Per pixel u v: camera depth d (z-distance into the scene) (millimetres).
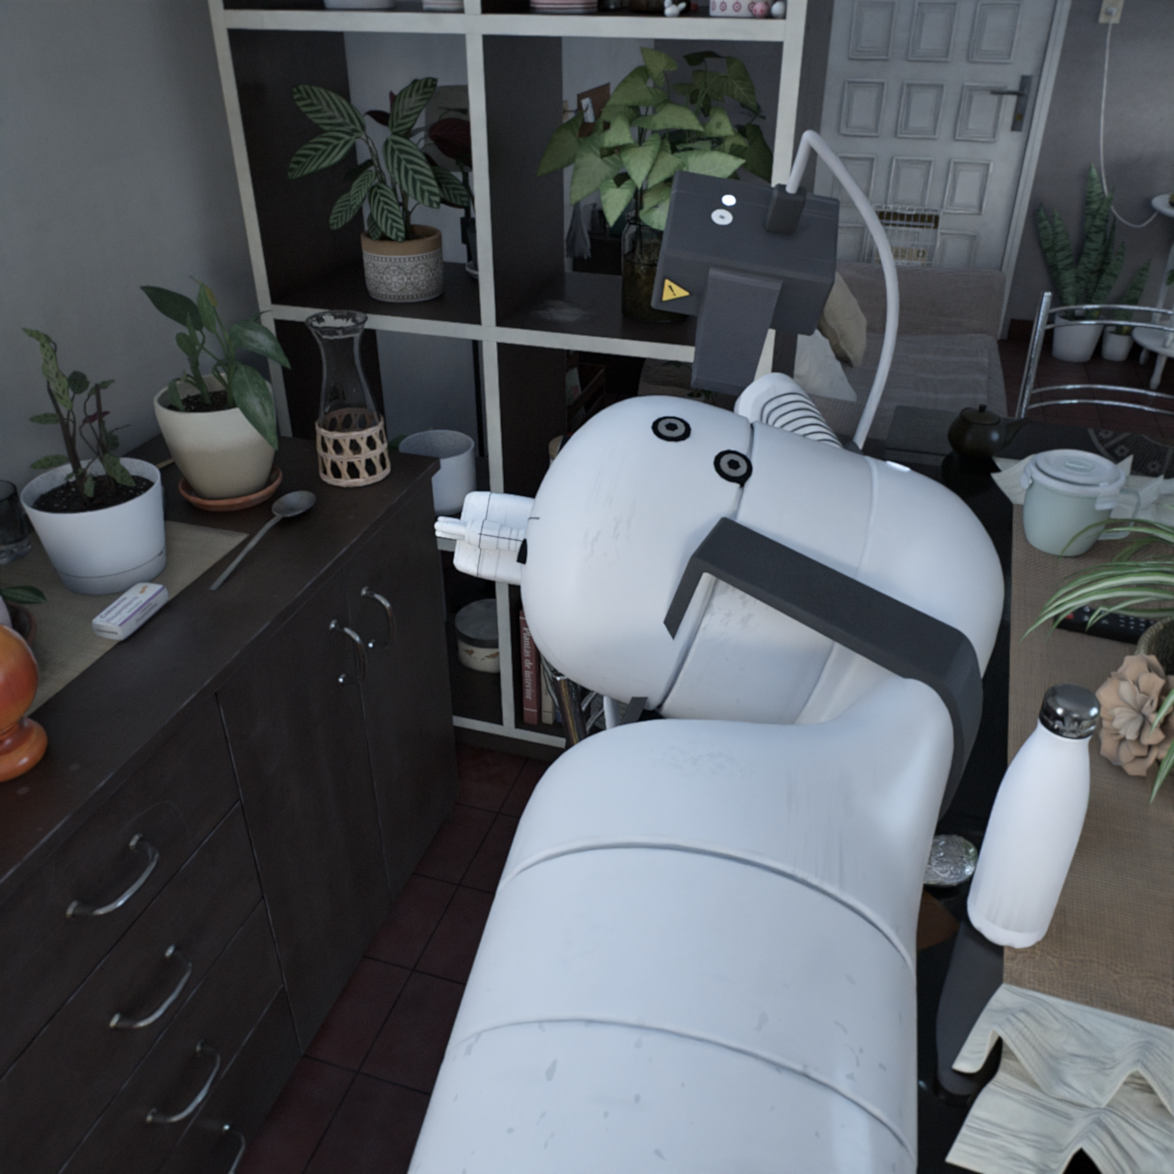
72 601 1321
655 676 213
